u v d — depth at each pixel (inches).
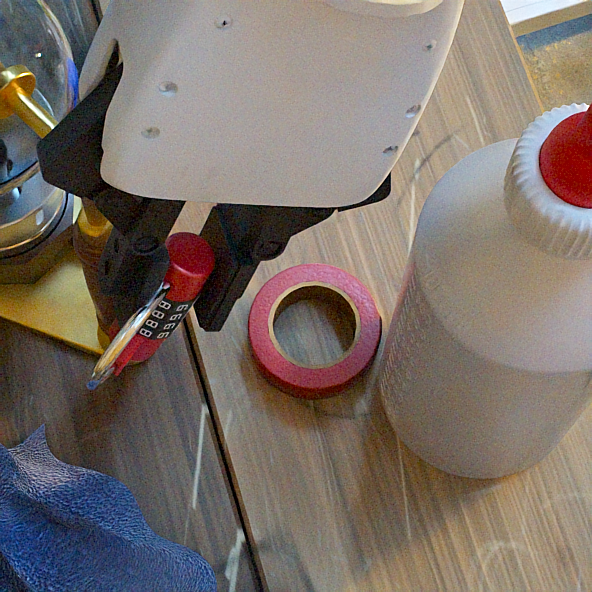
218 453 25.69
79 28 28.58
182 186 18.00
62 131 17.98
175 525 25.19
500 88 28.26
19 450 25.42
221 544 25.09
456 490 25.48
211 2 15.80
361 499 25.40
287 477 25.51
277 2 15.88
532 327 18.97
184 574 24.40
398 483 25.51
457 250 19.27
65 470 25.20
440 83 28.28
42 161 18.08
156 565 24.25
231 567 24.95
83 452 25.61
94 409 25.89
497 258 18.74
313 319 26.54
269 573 24.93
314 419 25.89
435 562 25.04
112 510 25.01
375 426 25.86
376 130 18.04
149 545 24.26
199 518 25.24
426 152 27.76
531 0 63.46
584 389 20.52
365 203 20.22
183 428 25.79
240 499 25.41
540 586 24.92
